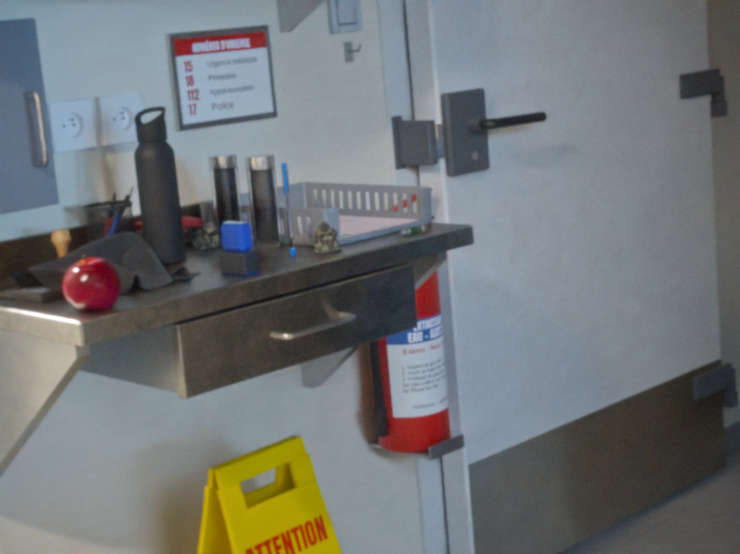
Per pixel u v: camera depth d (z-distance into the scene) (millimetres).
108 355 2113
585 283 3178
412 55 2819
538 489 3113
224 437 2600
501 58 2918
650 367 3385
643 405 3374
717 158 3700
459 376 2904
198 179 2514
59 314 1902
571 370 3166
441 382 2763
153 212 2216
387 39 2801
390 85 2817
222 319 2003
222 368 2010
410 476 2962
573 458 3194
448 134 2795
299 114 2669
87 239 2343
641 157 3293
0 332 2042
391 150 2837
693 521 3387
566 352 3148
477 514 2972
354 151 2777
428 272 2416
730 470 3719
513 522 3060
